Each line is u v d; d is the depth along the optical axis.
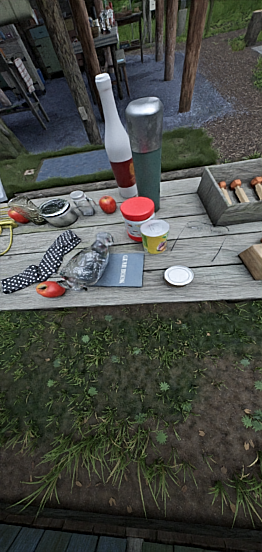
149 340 0.968
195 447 0.730
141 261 0.390
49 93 3.885
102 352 0.973
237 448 0.711
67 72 1.562
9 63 2.074
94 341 1.009
